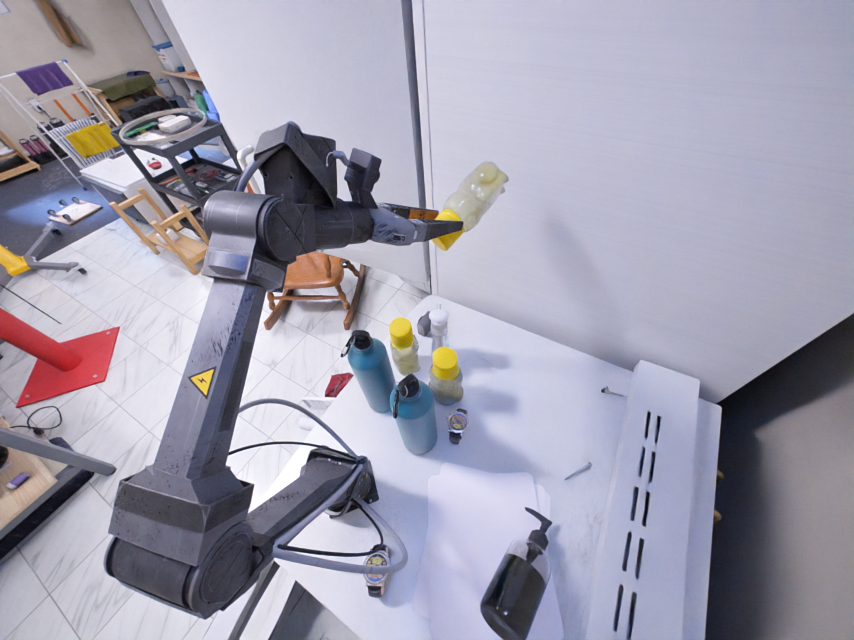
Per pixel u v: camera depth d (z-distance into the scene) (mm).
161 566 238
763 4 343
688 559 543
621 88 444
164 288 2481
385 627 514
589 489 613
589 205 574
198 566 237
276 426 1754
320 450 529
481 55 500
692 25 376
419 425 543
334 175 331
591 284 685
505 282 809
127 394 1933
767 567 624
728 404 963
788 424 719
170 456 243
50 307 2428
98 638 1276
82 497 1596
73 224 3105
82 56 4155
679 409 660
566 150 531
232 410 262
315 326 2162
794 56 356
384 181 735
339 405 748
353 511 614
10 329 1761
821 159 398
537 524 577
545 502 600
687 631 492
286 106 648
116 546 249
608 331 750
